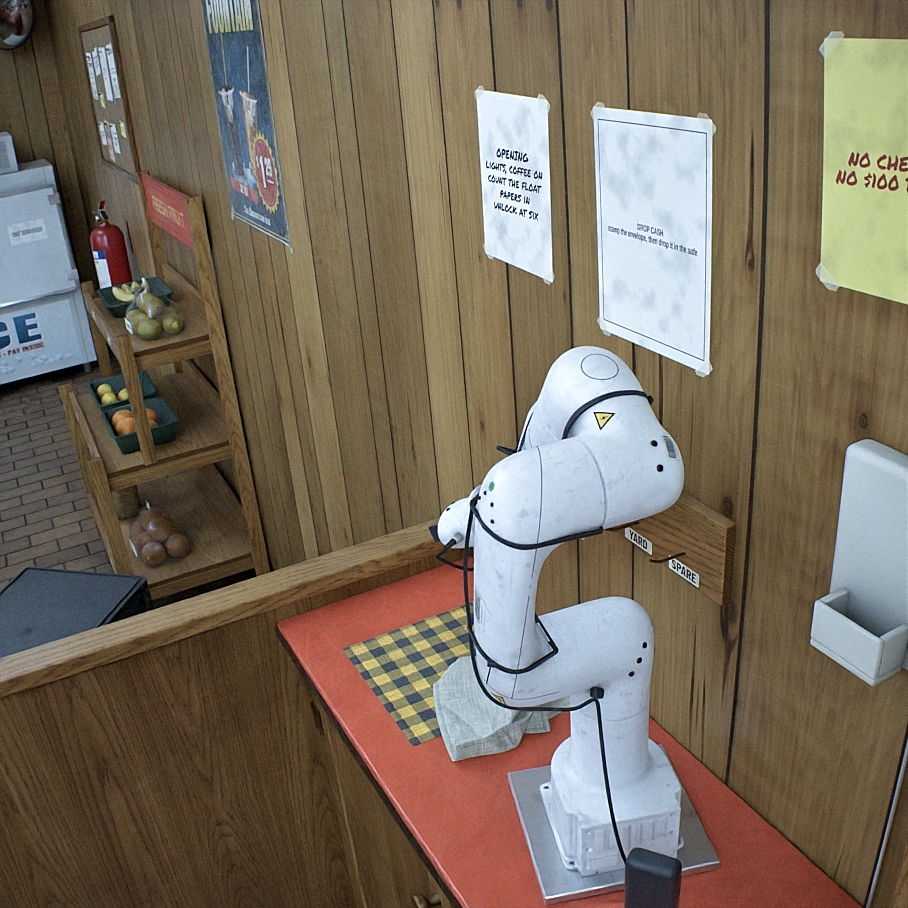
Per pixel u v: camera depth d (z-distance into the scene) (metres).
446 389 1.497
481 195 1.228
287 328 2.215
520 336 1.240
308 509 2.498
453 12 1.157
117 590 2.470
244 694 1.477
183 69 2.480
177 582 3.028
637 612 0.909
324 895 1.719
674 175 0.880
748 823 1.020
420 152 1.350
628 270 0.988
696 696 1.094
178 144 2.764
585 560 1.247
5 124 5.246
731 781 1.071
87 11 3.738
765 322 0.832
